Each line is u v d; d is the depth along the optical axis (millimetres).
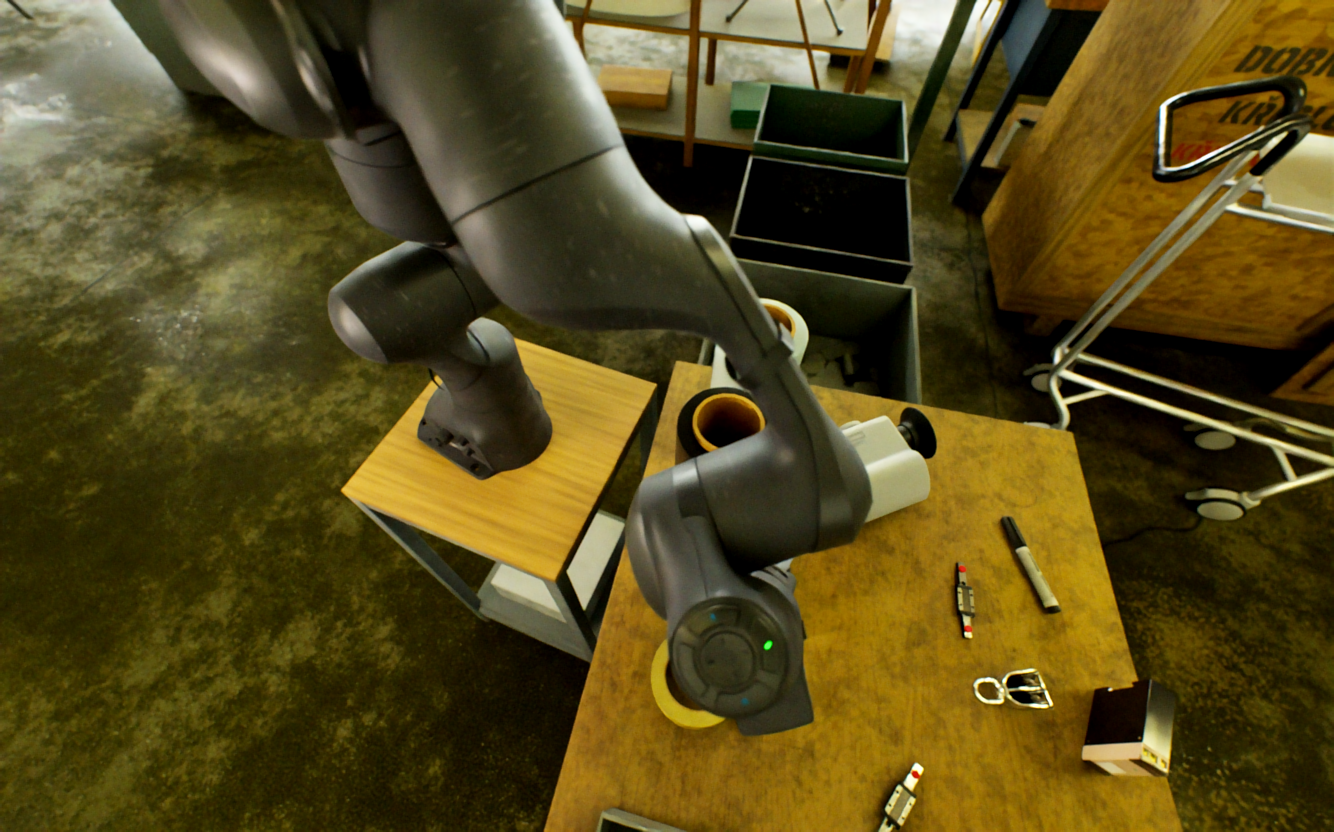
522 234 272
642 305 301
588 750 610
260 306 2170
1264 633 1549
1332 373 1909
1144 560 1657
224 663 1434
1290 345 2002
